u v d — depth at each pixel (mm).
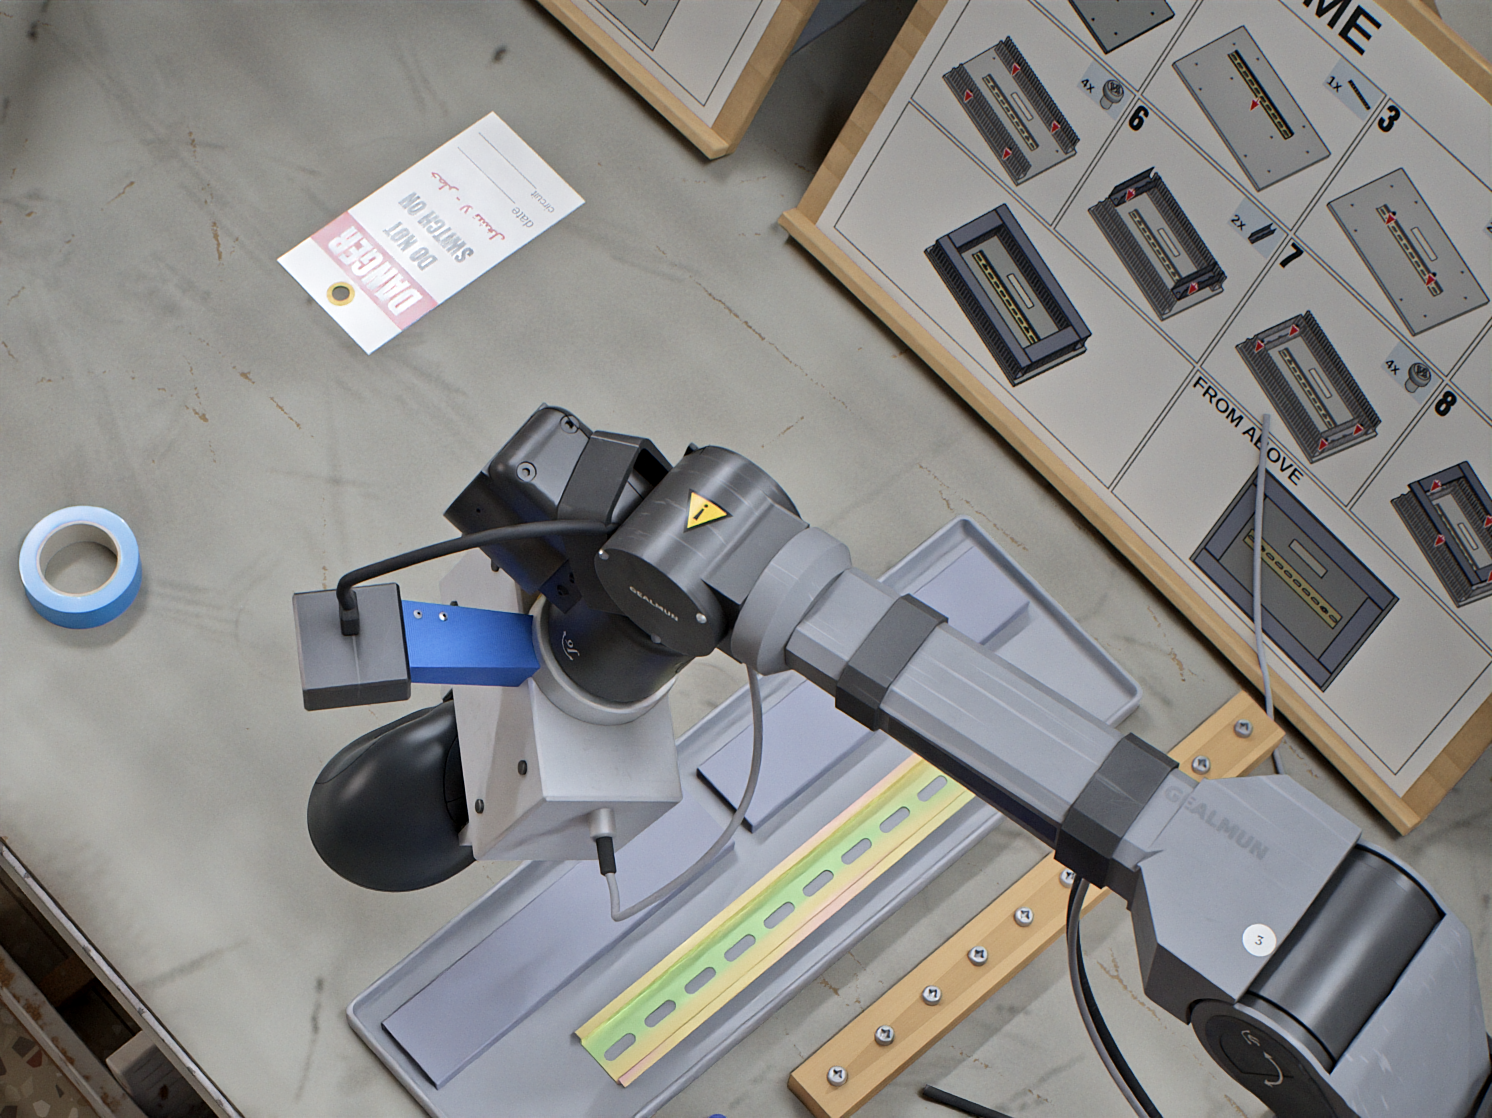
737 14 1613
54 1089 2383
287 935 1539
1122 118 1488
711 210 1656
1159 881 1089
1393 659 1508
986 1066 1514
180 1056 1523
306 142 1673
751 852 1542
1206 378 1516
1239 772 1535
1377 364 1450
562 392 1624
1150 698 1569
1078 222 1529
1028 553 1593
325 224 1657
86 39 1697
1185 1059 1513
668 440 1615
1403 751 1525
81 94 1686
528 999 1512
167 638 1587
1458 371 1422
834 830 1537
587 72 1683
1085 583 1588
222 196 1664
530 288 1643
